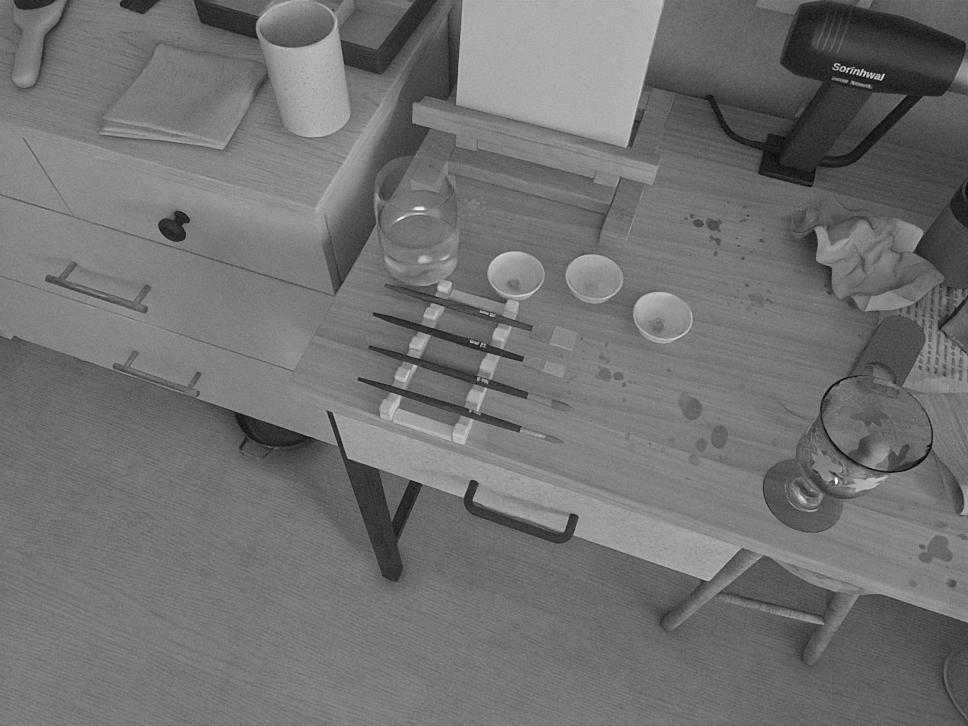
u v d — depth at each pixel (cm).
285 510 147.5
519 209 89.1
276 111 88.5
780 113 100.8
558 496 76.0
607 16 74.5
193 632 135.6
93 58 93.0
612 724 128.7
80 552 142.8
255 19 92.4
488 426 74.5
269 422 142.1
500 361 78.3
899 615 138.6
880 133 85.6
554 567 142.4
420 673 132.5
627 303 82.3
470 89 84.7
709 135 95.9
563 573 141.8
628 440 73.8
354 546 144.0
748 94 100.1
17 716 128.3
